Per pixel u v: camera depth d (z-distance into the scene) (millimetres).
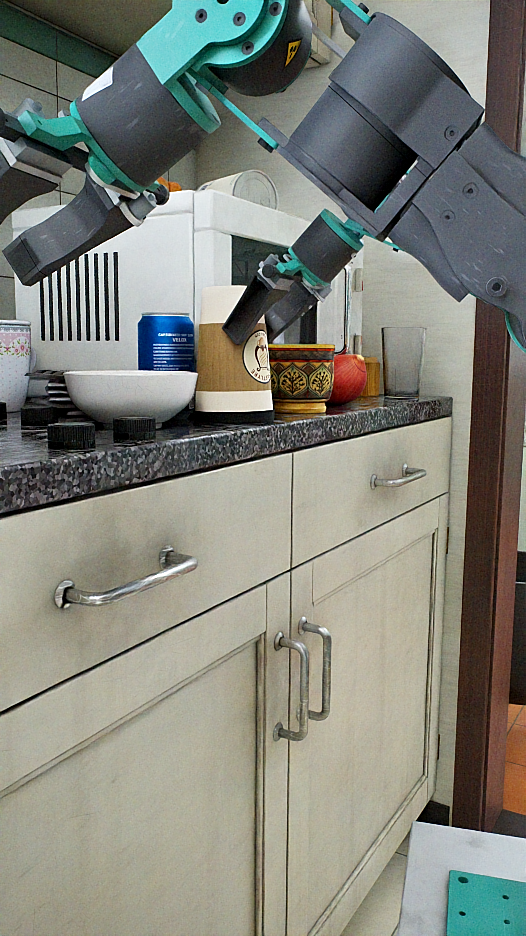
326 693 934
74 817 631
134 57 384
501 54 1299
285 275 787
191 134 400
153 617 687
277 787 923
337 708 1080
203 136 408
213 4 361
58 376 870
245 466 800
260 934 921
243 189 1187
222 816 834
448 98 354
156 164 408
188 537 723
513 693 1739
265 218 1012
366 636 1152
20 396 988
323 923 1085
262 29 361
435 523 1372
